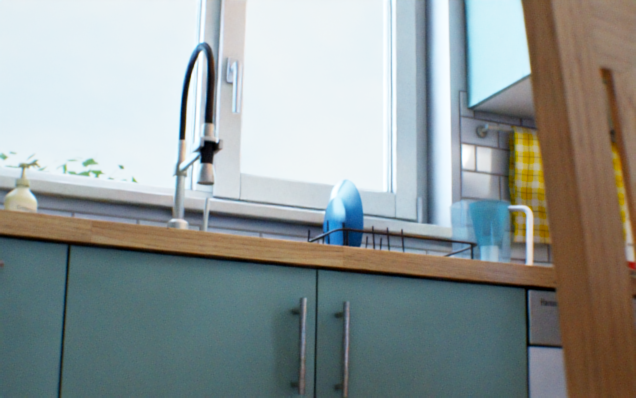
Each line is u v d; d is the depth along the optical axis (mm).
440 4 2999
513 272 2105
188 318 1842
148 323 1812
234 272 1894
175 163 2414
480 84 2846
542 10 748
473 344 2052
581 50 735
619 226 695
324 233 2375
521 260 2861
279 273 1927
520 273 2111
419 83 3014
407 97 2961
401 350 1988
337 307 1957
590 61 736
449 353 2027
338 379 1926
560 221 702
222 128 2721
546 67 736
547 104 730
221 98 2738
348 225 2277
